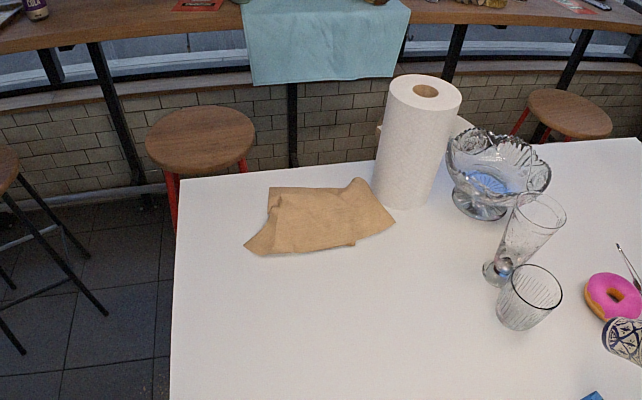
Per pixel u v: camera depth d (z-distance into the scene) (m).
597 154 0.939
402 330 0.578
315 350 0.550
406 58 1.717
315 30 1.090
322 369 0.531
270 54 1.126
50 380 1.208
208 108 1.223
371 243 0.696
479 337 0.574
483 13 1.179
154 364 1.283
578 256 0.695
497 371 0.537
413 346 0.561
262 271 0.642
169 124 1.153
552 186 0.836
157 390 1.222
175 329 0.561
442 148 0.668
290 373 0.525
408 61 1.730
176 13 1.038
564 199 0.807
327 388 0.513
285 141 1.791
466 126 1.219
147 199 1.773
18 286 1.453
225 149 1.078
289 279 0.633
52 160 1.573
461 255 0.686
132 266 1.561
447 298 0.621
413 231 0.721
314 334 0.567
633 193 0.837
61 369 1.239
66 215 1.738
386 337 0.569
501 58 1.821
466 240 0.712
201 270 0.637
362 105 1.742
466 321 0.593
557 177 0.860
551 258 0.689
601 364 0.544
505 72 1.752
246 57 2.978
